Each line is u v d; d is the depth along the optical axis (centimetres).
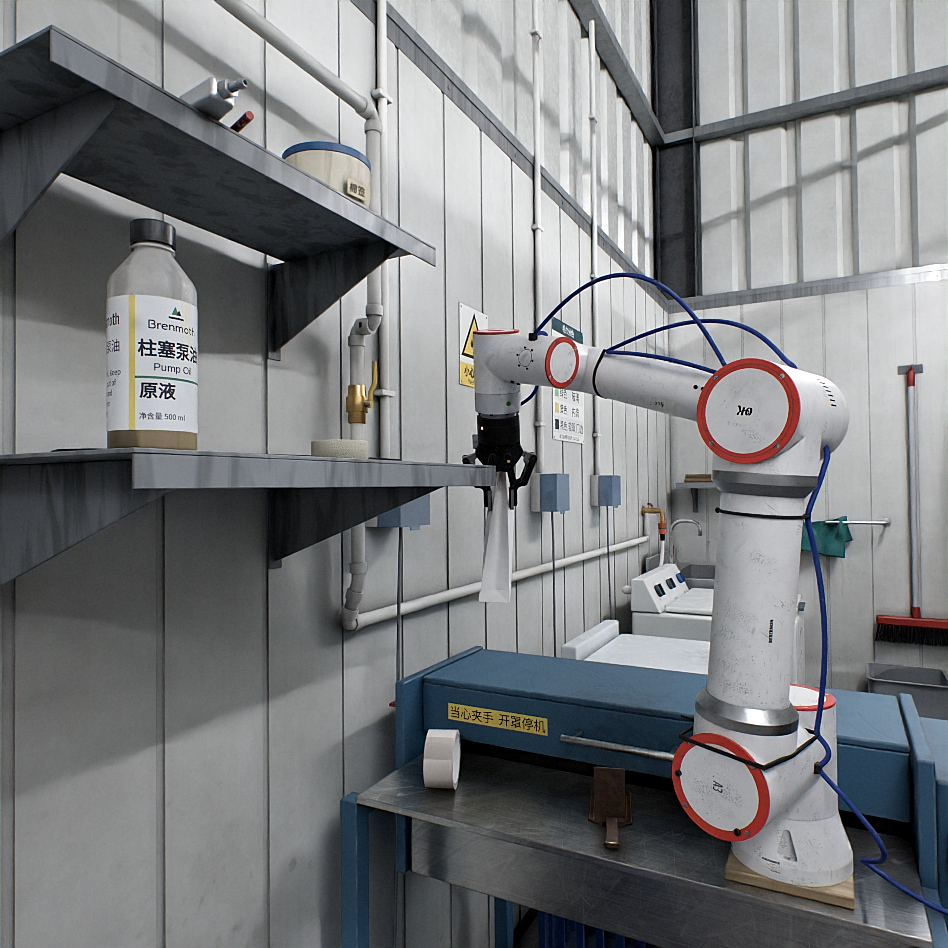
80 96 63.4
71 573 81.6
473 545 171.0
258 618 107.6
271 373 111.0
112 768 85.8
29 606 77.3
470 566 169.5
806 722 85.5
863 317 329.8
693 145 367.9
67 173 78.7
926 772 87.8
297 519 108.4
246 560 105.7
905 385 321.4
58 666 80.1
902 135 332.3
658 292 352.3
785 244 354.8
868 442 328.2
